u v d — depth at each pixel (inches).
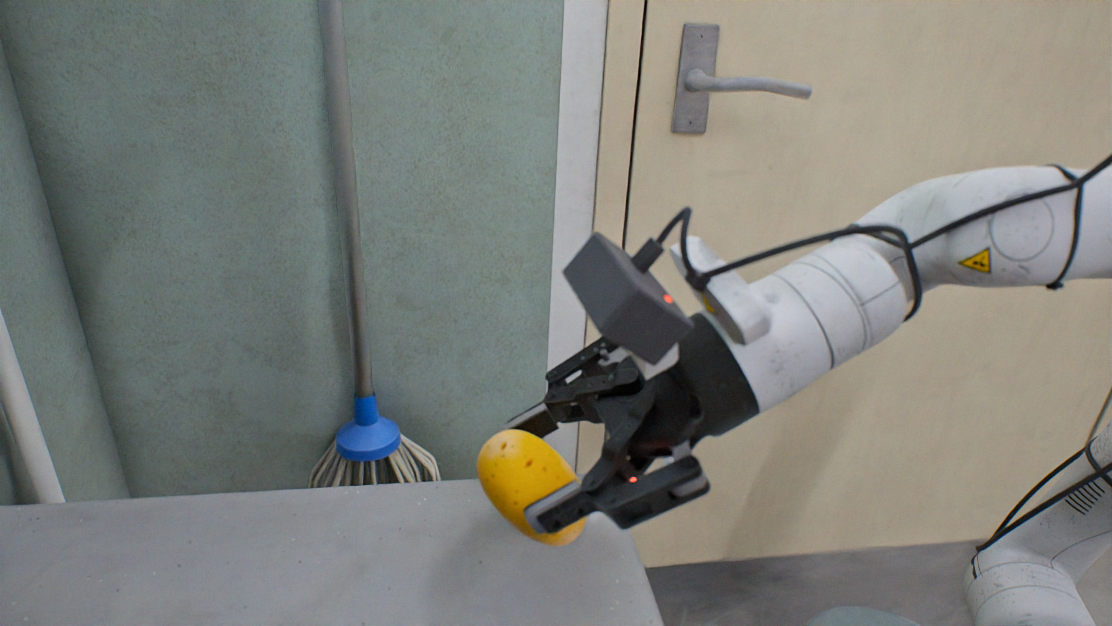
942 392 41.42
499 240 32.90
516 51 29.32
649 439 15.52
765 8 30.14
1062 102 34.27
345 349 34.17
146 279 31.17
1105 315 40.72
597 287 13.93
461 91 29.69
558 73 29.97
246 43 27.64
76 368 31.11
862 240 16.85
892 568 47.73
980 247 14.67
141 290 31.35
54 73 27.08
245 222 30.72
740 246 35.05
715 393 15.24
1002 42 32.45
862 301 15.23
